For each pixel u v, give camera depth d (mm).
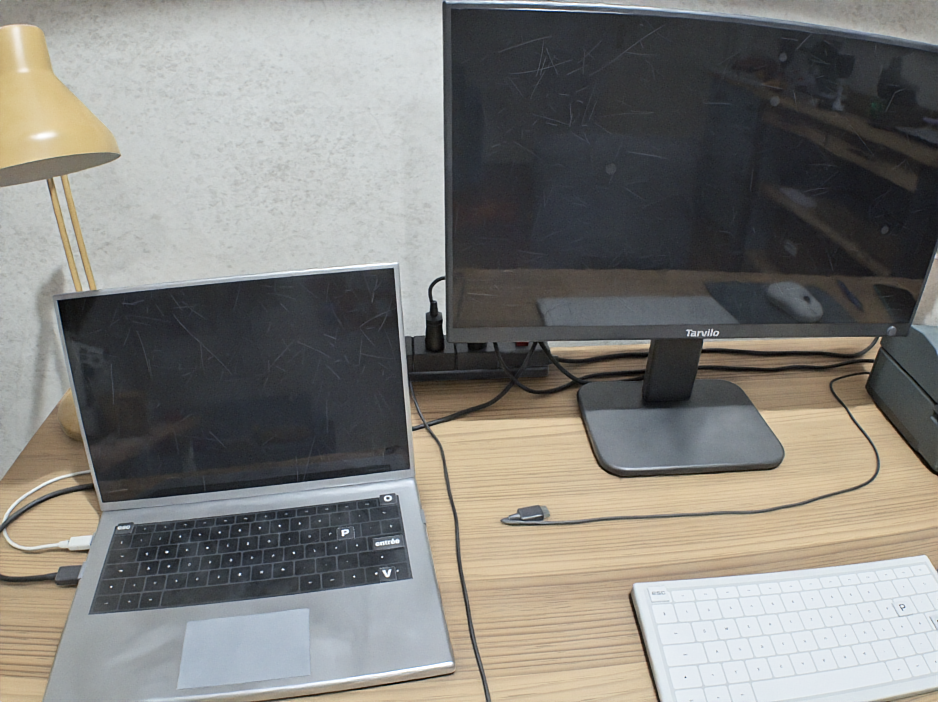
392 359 586
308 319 561
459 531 581
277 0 642
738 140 533
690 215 569
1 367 849
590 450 683
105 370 537
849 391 780
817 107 517
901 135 530
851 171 549
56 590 503
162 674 427
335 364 577
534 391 765
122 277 796
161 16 637
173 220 763
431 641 462
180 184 740
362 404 592
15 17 613
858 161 543
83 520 579
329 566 524
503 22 477
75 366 530
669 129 527
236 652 448
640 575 533
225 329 549
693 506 605
